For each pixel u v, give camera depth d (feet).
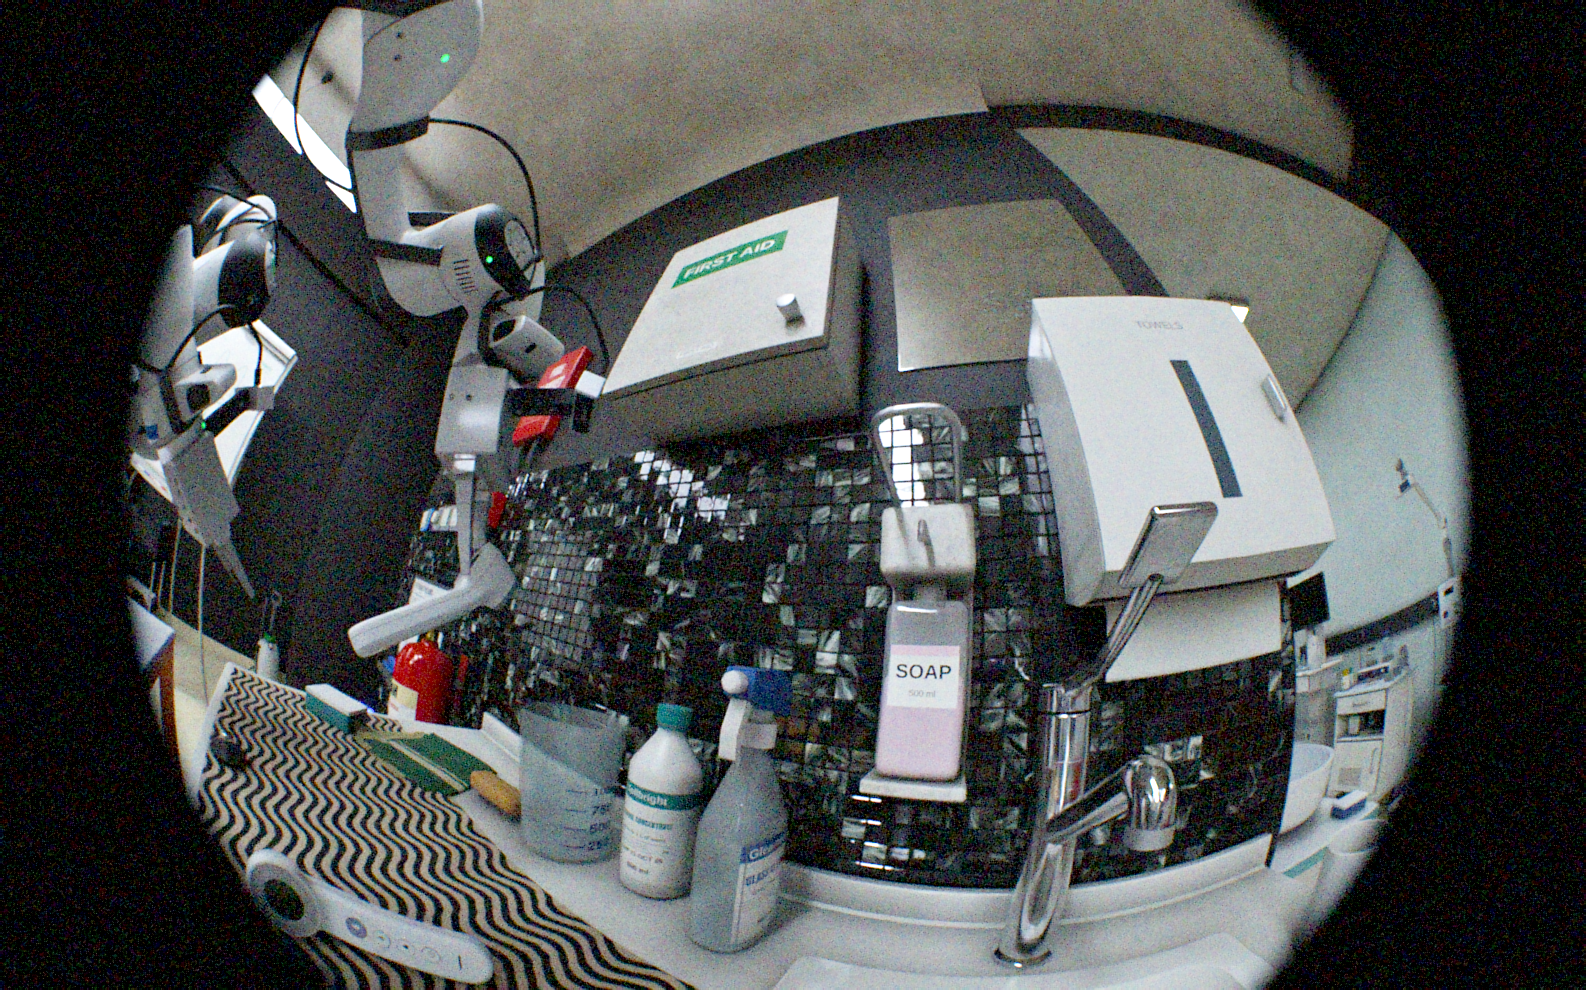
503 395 0.937
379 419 5.400
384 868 0.310
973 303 1.767
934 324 1.797
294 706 0.588
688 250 2.260
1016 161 2.348
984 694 1.071
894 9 2.267
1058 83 2.575
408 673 1.590
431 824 0.627
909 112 3.582
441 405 6.902
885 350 1.855
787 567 1.534
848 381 1.625
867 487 1.554
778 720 1.276
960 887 0.791
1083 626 1.030
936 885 0.822
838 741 1.172
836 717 1.213
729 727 0.853
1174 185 2.407
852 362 1.726
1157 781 0.289
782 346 1.420
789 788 1.147
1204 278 3.294
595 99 3.493
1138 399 0.860
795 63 3.197
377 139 0.327
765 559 1.585
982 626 1.172
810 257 1.633
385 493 5.594
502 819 0.901
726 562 1.656
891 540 1.119
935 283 1.929
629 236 4.882
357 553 4.860
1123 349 0.936
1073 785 0.643
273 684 0.560
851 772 1.112
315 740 0.541
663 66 3.164
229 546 0.324
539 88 3.064
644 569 1.808
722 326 1.617
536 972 0.291
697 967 0.487
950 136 2.976
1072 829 0.486
